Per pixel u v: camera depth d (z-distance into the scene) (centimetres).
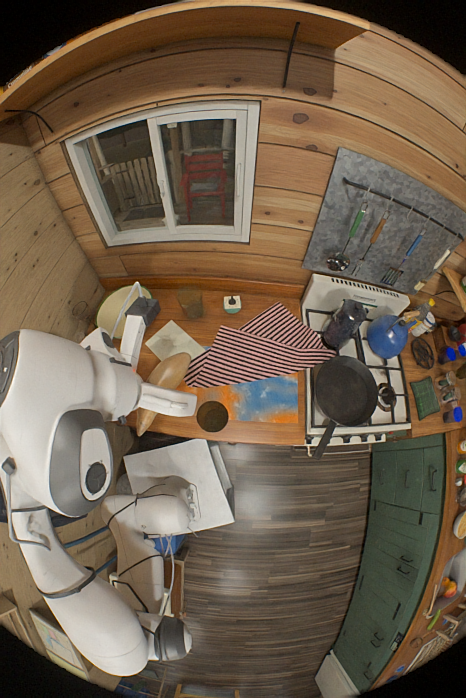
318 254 68.0
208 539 116.6
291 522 123.7
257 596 93.1
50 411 11.7
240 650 58.1
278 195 50.3
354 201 45.9
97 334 24.8
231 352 79.5
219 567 105.9
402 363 78.4
